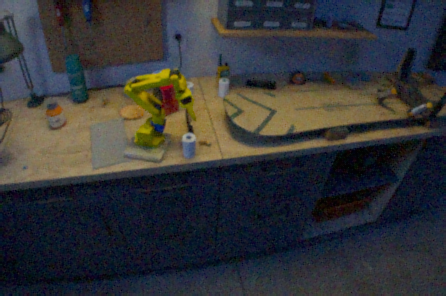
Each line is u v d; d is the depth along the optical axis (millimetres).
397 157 1620
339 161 1696
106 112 1231
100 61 1276
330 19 1300
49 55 1183
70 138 1100
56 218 1121
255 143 1143
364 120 1212
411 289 1591
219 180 1210
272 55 1498
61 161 1008
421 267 1704
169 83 933
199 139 1140
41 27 1109
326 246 1833
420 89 1494
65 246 1262
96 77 1347
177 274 1648
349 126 1265
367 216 1885
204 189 1202
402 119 1258
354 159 1726
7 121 1155
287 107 1238
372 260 1757
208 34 1347
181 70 1440
